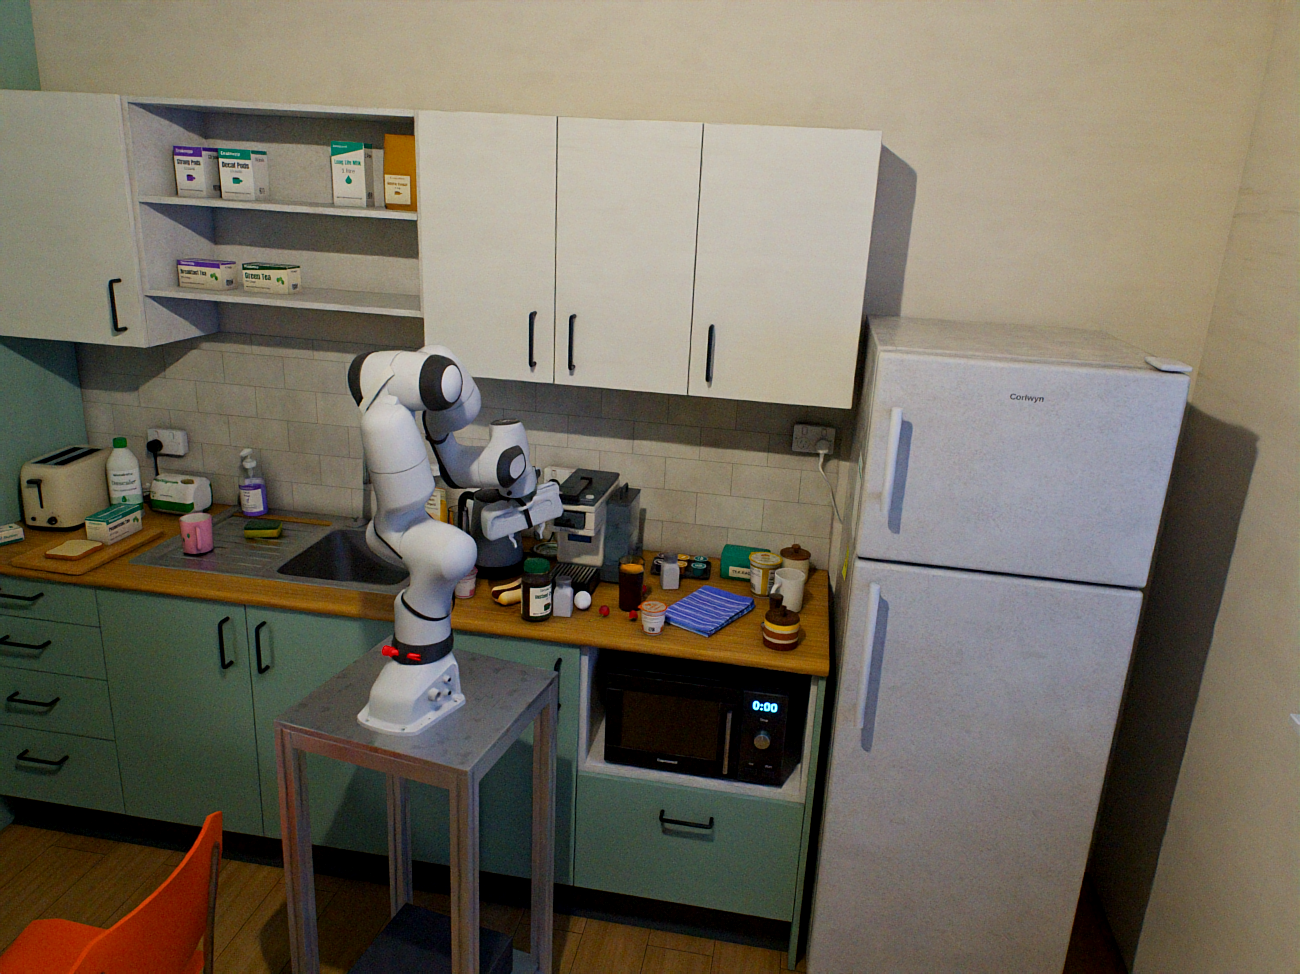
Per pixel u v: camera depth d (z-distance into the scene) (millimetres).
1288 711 1847
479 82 2514
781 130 2114
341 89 2580
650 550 2808
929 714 2093
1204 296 2369
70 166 2422
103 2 2622
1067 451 1881
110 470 2776
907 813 2172
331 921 2535
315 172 2649
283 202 2522
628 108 2469
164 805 2649
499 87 2509
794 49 2364
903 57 2329
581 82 2471
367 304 2461
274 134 2638
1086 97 2288
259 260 2751
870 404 1998
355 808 2542
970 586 1994
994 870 2176
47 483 2676
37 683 2600
